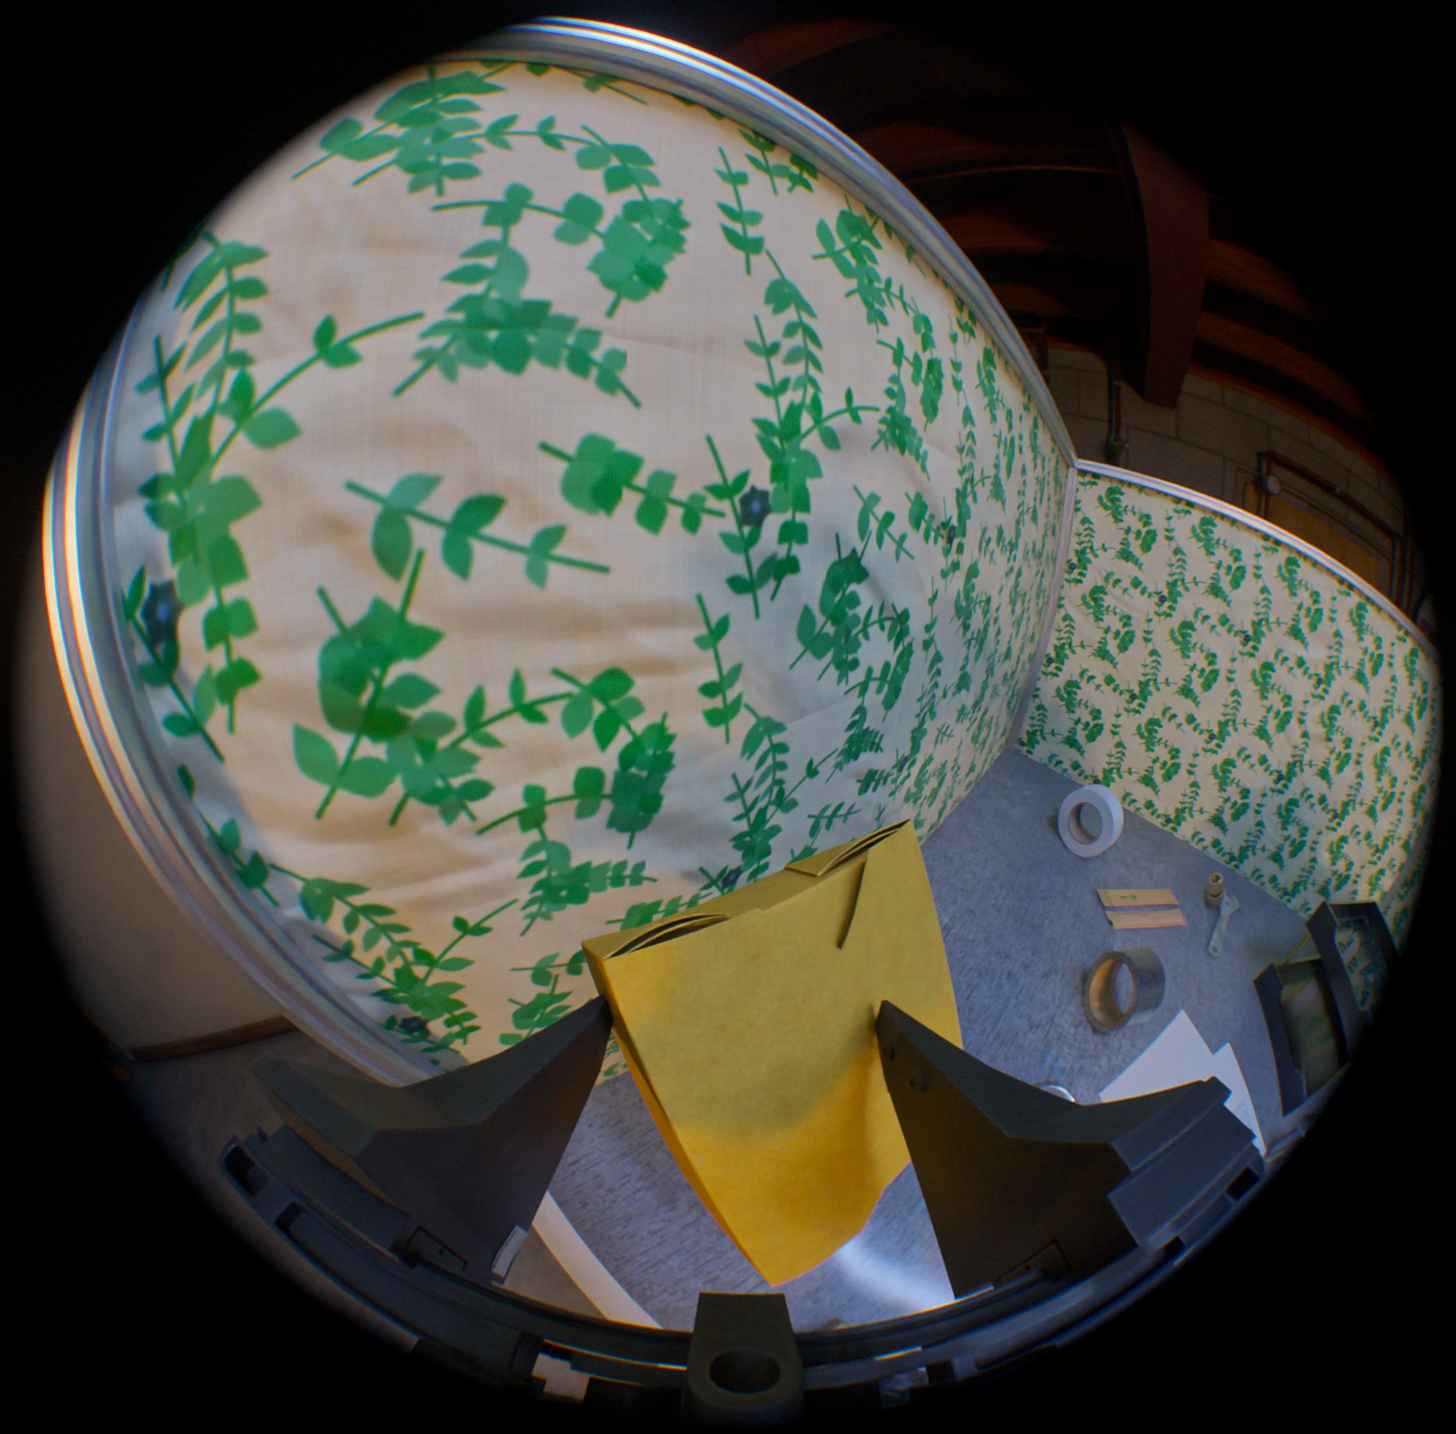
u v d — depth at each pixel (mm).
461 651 101
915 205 92
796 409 137
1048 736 715
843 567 193
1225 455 503
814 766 246
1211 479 591
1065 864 484
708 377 111
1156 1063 174
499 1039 164
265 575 56
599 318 81
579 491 105
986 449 257
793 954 83
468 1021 146
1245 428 379
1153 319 297
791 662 194
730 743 189
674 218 71
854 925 95
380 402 59
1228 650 360
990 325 191
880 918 102
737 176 68
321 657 74
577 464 101
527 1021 173
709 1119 61
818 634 199
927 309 155
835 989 85
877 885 105
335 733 82
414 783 103
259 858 69
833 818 295
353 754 88
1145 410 691
